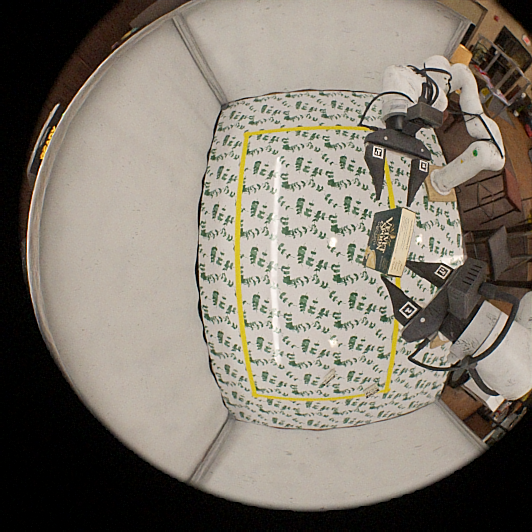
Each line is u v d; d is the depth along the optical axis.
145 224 0.337
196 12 0.187
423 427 0.249
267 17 0.311
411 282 0.545
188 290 0.508
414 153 0.242
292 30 0.383
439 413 0.287
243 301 0.554
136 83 0.200
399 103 0.214
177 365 0.320
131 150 0.264
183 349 0.388
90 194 0.152
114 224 0.228
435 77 0.248
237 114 0.715
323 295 0.552
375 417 0.409
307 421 0.424
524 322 0.060
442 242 0.567
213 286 0.566
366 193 0.614
